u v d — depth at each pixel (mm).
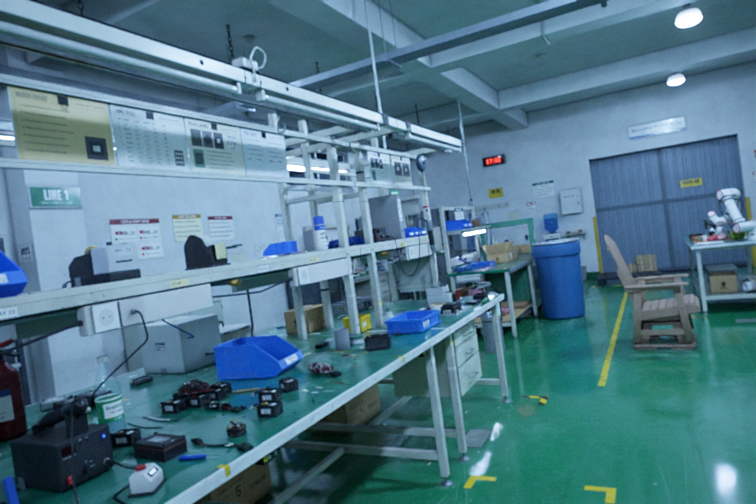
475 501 2578
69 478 1346
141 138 1817
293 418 1691
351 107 2487
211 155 2101
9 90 1452
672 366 4248
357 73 4774
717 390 3601
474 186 11192
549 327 6359
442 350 3127
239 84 1818
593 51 7123
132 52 1452
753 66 8848
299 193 8003
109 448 1454
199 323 2725
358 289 8632
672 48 7393
